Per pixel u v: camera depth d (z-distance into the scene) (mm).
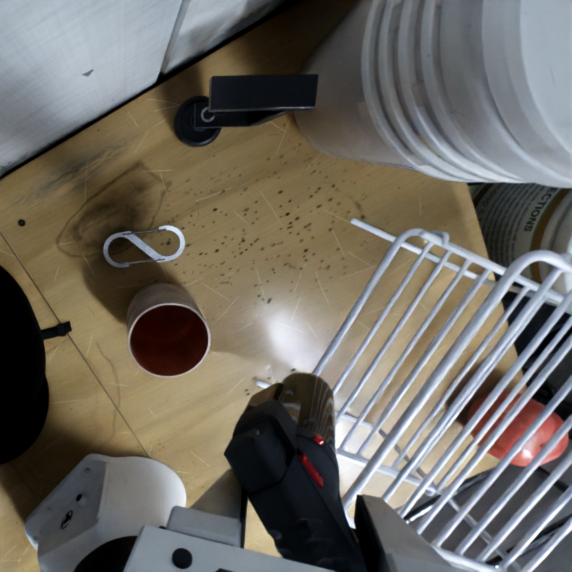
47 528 507
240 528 137
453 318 355
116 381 473
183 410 487
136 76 313
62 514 501
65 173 402
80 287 438
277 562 117
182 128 375
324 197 415
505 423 267
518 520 291
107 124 390
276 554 558
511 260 439
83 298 442
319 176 409
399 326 355
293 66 378
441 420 266
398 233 428
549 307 554
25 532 537
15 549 545
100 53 215
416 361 474
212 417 490
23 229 418
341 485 525
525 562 1039
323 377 477
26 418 428
